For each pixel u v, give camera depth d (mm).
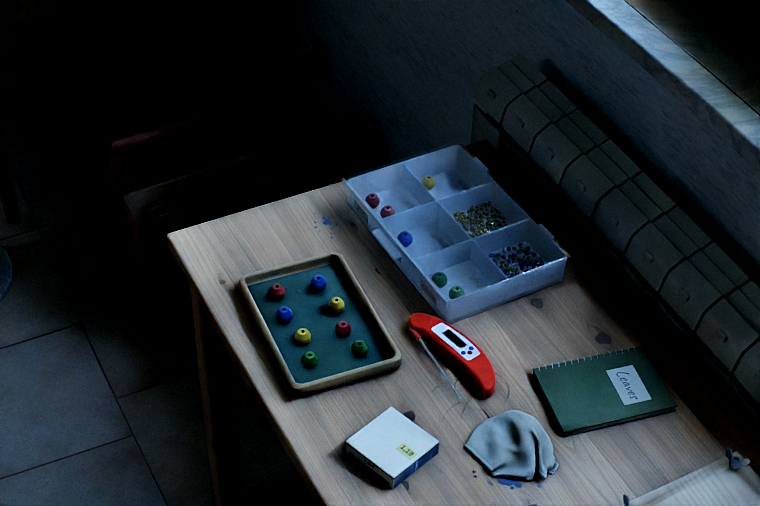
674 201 1779
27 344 2574
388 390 1546
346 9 2635
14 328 2606
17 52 2829
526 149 1873
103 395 2480
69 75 2790
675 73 1610
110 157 2367
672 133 1736
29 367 2526
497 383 1560
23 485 2302
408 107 2500
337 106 2837
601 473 1458
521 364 1584
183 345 2589
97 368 2533
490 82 1942
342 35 2694
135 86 3265
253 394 1624
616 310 1660
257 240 1741
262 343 1598
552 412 1525
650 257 1665
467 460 1469
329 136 2935
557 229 1776
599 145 1808
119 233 2471
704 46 1662
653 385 1549
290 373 1537
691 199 1740
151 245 2569
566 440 1494
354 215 1785
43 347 2569
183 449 2387
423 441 1459
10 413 2432
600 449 1485
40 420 2423
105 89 3253
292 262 1681
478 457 1468
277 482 2137
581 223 1788
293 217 1779
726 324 1566
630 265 1757
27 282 2710
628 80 1795
